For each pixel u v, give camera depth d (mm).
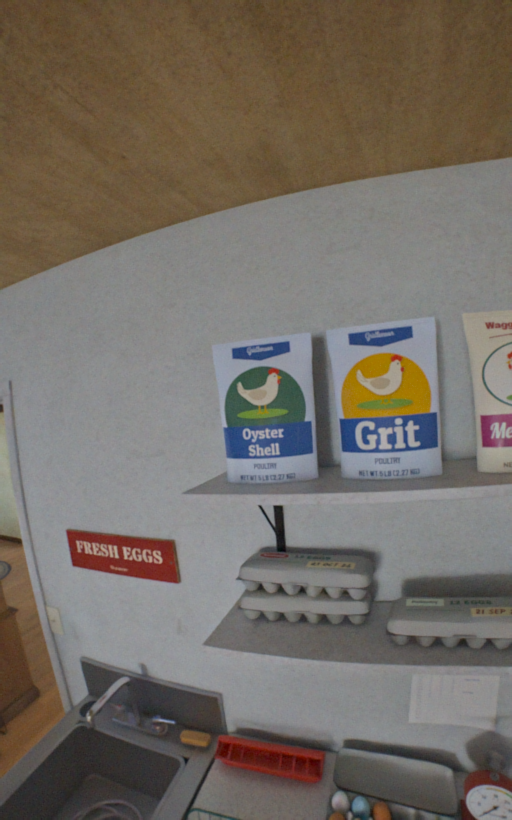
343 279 836
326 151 689
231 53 436
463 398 766
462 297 752
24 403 1200
